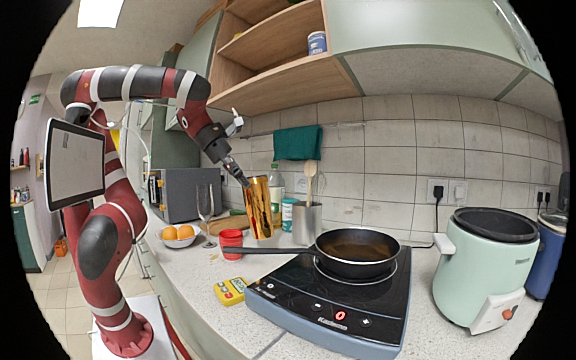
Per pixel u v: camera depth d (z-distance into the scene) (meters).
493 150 0.318
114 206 0.261
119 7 0.393
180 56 0.923
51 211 0.077
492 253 0.113
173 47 1.026
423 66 0.313
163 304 0.800
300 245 0.600
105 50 0.825
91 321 0.355
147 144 1.336
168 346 0.243
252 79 0.517
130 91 0.249
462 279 0.156
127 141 1.174
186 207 0.760
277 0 0.612
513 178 0.256
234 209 1.078
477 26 0.104
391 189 0.576
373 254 0.377
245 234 0.693
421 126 0.493
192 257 0.461
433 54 0.248
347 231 0.462
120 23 0.612
